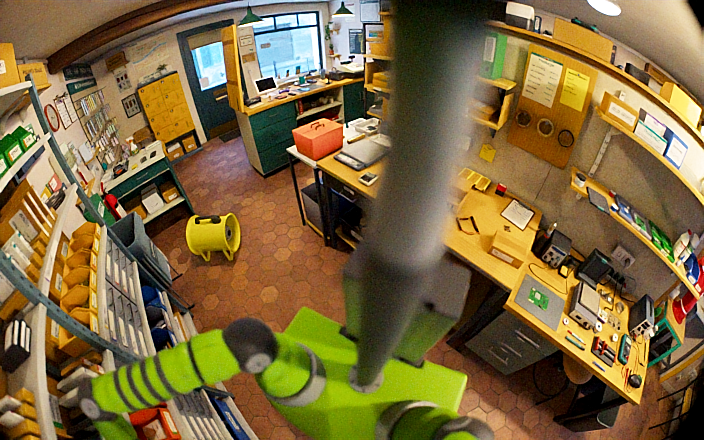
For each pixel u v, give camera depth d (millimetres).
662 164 377
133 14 1103
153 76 2732
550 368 1100
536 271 940
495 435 879
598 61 476
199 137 4029
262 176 3088
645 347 387
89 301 566
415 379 501
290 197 2728
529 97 882
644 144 370
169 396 288
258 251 2171
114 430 186
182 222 2517
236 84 2170
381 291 136
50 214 457
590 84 584
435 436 281
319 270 1994
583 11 899
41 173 676
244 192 2857
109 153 1891
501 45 776
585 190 703
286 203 2654
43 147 671
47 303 278
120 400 222
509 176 1207
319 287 1874
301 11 3971
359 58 4503
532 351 826
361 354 275
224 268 2033
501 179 1260
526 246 877
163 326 1155
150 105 2820
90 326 460
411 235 102
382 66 66
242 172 3204
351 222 2077
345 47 4592
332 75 3063
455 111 63
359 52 4388
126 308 768
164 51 2739
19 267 228
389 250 115
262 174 3042
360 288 167
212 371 339
